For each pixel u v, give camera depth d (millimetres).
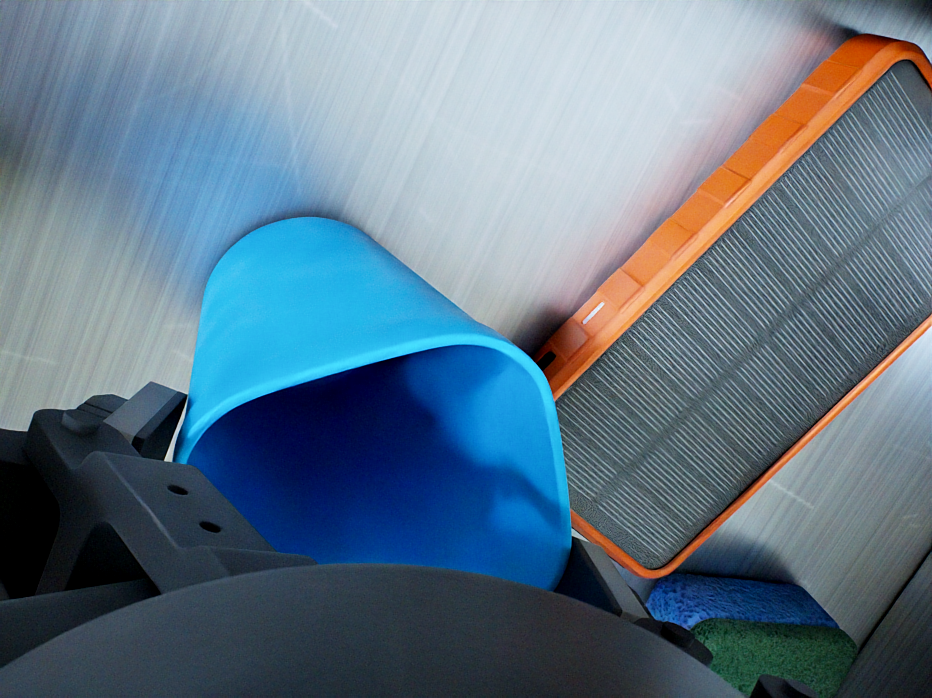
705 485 290
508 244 258
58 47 209
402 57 230
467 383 207
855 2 257
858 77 245
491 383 190
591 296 272
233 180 231
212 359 169
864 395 318
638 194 263
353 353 150
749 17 250
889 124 254
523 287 265
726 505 296
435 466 218
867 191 261
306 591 54
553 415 163
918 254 275
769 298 267
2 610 84
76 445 125
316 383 256
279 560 95
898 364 316
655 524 291
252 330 171
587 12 238
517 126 245
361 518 212
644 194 263
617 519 286
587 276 269
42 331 234
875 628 371
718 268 258
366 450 232
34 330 233
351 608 52
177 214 231
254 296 187
